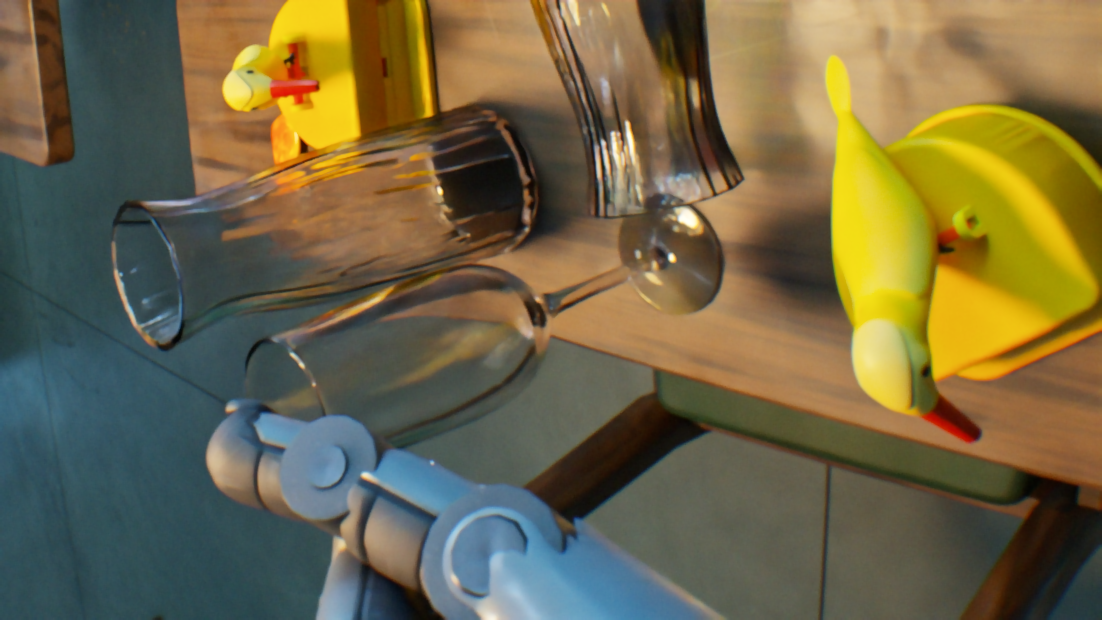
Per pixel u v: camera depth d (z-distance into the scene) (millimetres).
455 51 622
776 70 464
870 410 441
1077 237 331
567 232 571
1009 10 382
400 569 170
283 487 185
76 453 3259
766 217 475
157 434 2778
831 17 441
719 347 502
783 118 464
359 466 182
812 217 457
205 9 829
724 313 498
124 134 2693
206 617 2715
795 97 458
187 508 2703
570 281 573
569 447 1637
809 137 455
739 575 1403
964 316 359
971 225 353
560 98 565
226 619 2625
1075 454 370
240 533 2499
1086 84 361
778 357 476
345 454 184
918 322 324
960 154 357
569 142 563
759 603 1379
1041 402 381
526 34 578
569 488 856
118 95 2693
